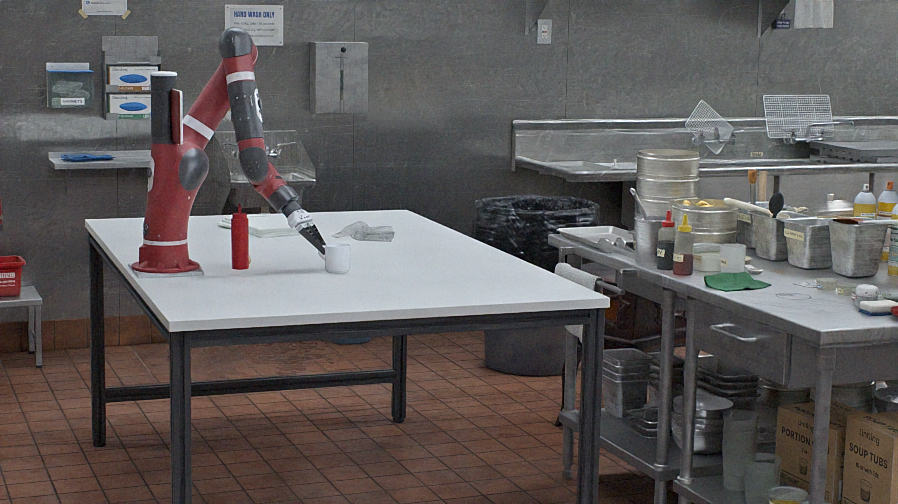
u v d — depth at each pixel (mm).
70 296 7438
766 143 8710
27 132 7238
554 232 6923
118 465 5650
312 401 6597
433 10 7893
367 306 4256
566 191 8347
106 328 7523
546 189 8300
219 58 7521
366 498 5336
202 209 7611
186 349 4050
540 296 4450
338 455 5829
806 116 8843
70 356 7319
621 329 5967
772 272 4811
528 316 4381
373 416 6381
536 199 7457
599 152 8323
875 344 4253
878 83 8993
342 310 4195
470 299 4385
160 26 7389
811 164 8019
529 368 7096
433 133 8003
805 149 8815
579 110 8297
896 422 4426
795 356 4159
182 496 4124
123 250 5096
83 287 7455
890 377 4292
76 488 5379
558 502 5335
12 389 6693
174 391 4058
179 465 4096
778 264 4961
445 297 4407
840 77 8887
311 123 7749
